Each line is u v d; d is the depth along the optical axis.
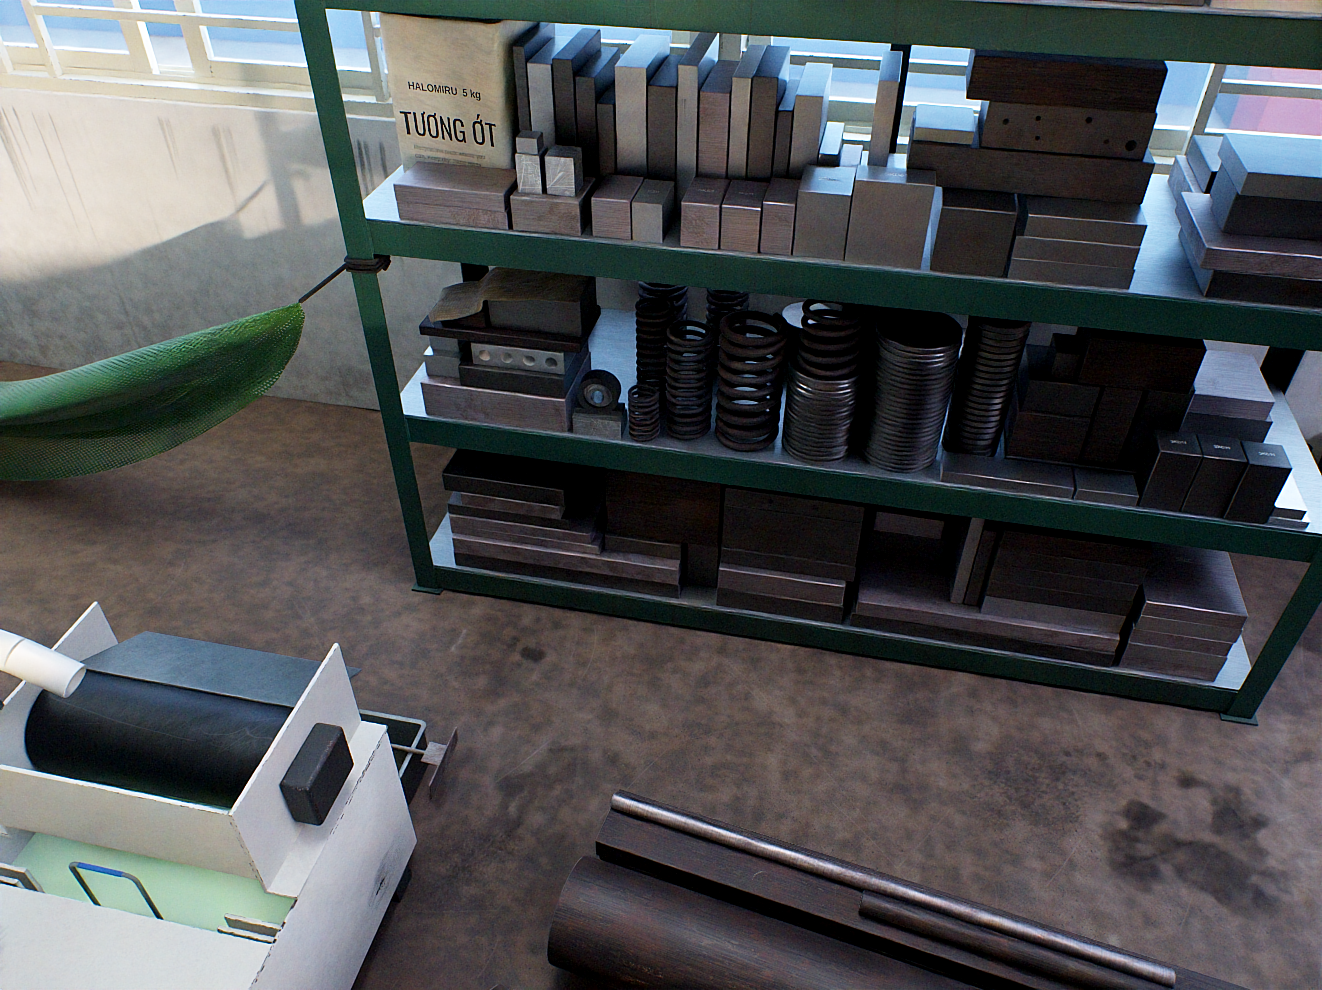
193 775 1.268
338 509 2.343
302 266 2.417
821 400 1.658
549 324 1.727
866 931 1.431
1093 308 1.447
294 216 2.334
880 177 1.419
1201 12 1.189
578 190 1.555
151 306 2.595
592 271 1.582
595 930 1.416
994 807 1.734
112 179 2.377
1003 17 1.240
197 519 2.315
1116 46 1.234
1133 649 1.847
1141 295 1.425
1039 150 1.410
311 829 1.322
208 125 2.234
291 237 2.372
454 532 2.047
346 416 2.633
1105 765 1.801
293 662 1.457
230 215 2.370
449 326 1.759
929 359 1.574
